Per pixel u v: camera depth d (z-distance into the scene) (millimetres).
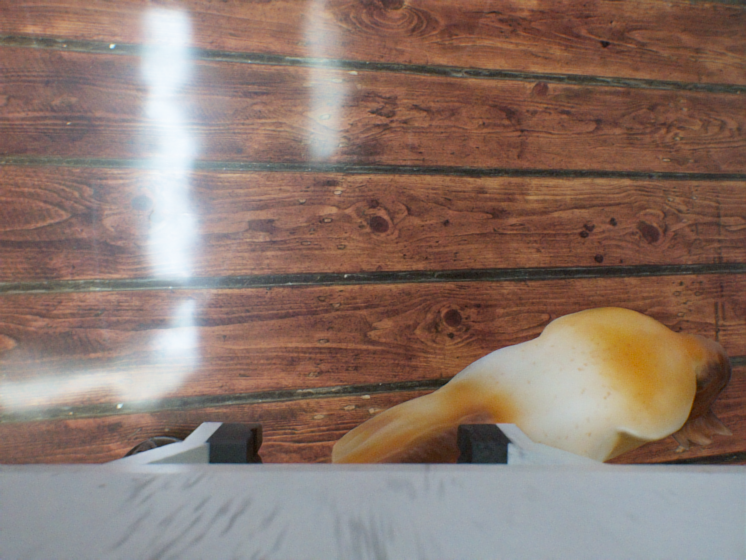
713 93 537
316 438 428
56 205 394
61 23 401
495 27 485
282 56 438
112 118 406
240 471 69
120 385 397
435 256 460
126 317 401
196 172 418
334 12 450
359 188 447
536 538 53
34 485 64
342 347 437
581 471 71
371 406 440
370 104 453
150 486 64
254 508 59
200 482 65
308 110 441
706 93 535
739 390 525
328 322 435
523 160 484
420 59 466
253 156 429
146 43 414
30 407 383
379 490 64
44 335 387
